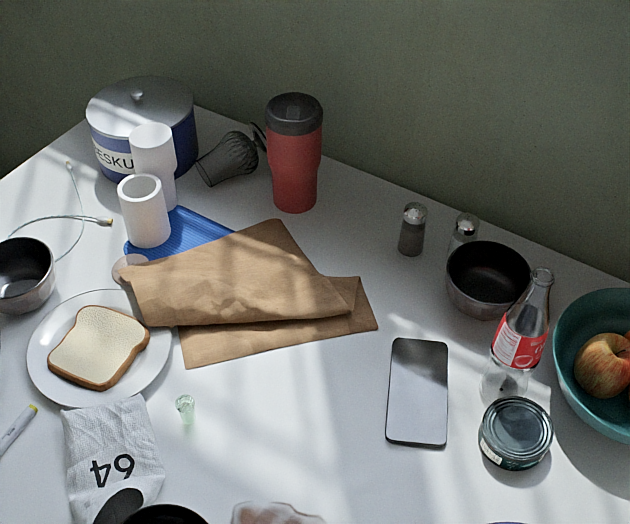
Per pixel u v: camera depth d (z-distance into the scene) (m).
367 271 0.985
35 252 0.953
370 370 0.869
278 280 0.942
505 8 0.837
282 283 0.942
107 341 0.874
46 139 1.700
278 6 1.035
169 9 1.167
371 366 0.874
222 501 0.746
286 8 1.029
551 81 0.865
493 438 0.769
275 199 1.063
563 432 0.806
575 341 0.872
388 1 0.925
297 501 0.748
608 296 0.876
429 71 0.962
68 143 1.187
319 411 0.828
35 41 1.455
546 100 0.887
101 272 0.979
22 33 1.464
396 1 0.918
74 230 1.037
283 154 0.975
